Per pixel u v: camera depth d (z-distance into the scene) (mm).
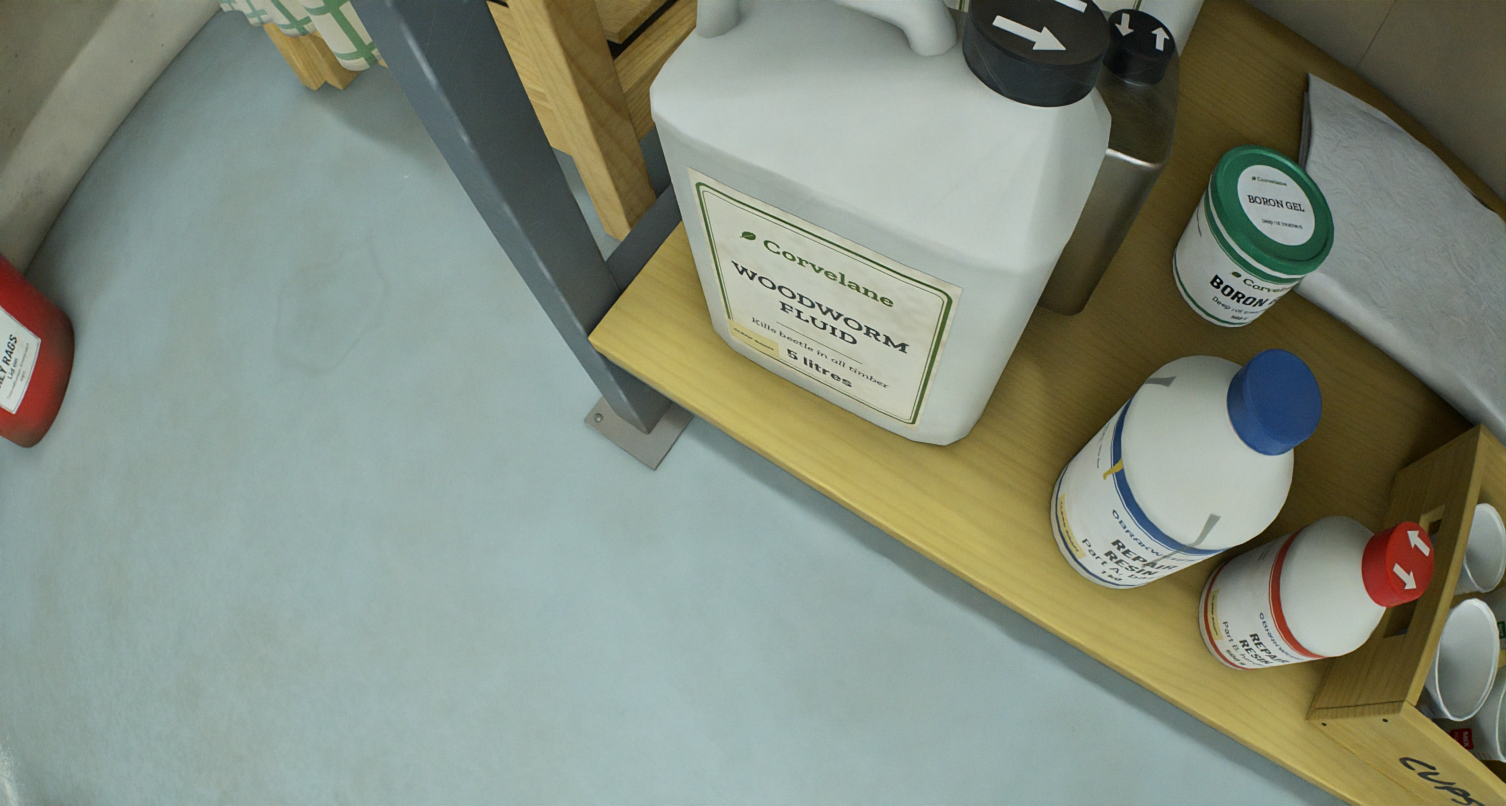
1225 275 446
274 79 959
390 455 731
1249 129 556
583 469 715
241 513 718
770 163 295
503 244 441
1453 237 477
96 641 667
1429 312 457
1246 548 441
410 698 646
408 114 893
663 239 562
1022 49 225
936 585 661
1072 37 226
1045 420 480
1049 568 448
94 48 839
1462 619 335
